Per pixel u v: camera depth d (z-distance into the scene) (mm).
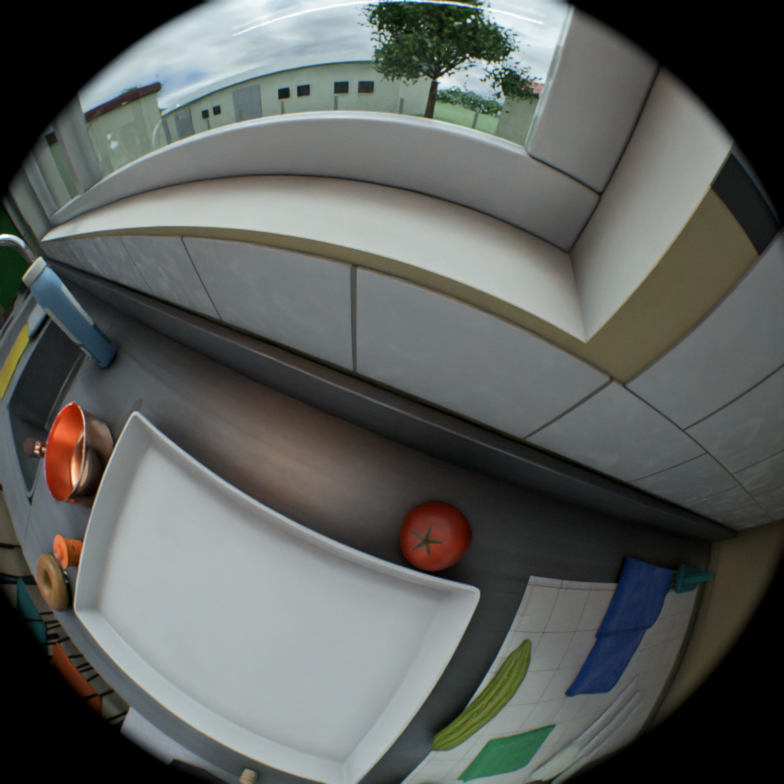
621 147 61
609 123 52
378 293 135
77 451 213
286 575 209
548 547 239
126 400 267
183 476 237
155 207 156
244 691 129
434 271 114
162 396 278
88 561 134
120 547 177
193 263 163
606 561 226
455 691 155
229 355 263
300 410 290
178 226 131
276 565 212
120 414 257
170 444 217
